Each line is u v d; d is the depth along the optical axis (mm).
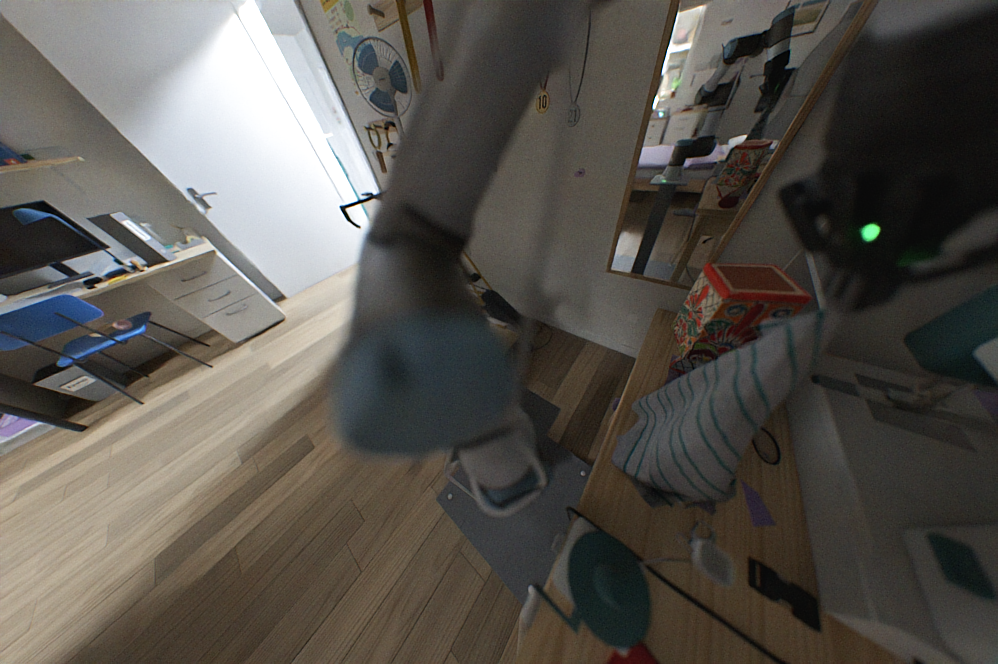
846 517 277
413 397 74
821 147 127
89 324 1747
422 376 69
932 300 397
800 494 343
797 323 195
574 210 1079
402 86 1218
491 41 66
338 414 69
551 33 113
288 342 1953
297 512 1040
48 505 1206
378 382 65
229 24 1691
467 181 140
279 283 2410
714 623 272
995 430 302
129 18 1414
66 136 1461
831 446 323
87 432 1525
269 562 927
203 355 1971
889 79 95
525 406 500
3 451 1480
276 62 1943
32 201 1451
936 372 281
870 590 234
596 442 1093
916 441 305
